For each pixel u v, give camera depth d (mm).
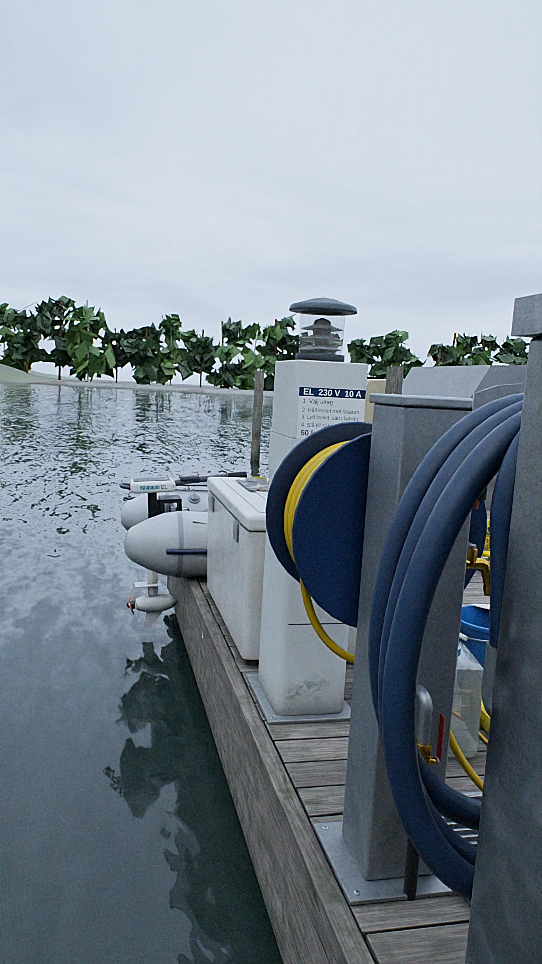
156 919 1995
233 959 1871
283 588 2182
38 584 5075
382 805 1480
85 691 3404
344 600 1603
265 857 1949
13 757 2790
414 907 1449
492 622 964
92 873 2165
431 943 1355
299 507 1547
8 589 4922
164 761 2820
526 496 875
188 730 3079
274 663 2258
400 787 1015
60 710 3199
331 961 1388
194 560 3627
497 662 931
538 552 849
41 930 1933
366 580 1529
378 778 1469
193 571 3672
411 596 983
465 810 1165
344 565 1591
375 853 1494
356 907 1440
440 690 1468
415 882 1463
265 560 2410
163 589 5117
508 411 1044
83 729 3039
